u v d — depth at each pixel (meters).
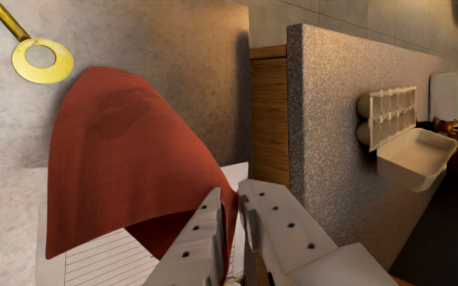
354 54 0.474
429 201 1.014
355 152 0.490
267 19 1.509
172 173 0.116
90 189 0.136
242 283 0.308
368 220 0.549
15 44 0.188
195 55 0.297
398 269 0.664
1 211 0.185
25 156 0.194
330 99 0.413
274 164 0.403
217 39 0.319
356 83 0.484
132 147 0.135
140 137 0.138
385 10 2.952
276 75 0.387
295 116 0.370
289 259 0.067
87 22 0.220
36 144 0.198
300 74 0.359
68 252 0.215
